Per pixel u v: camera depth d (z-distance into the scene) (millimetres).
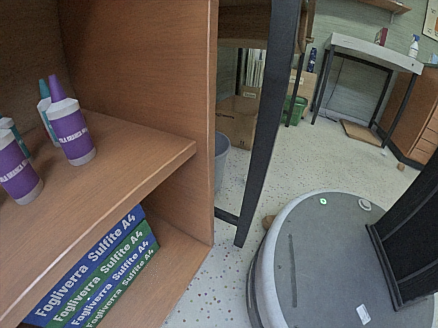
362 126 1576
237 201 696
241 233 460
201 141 219
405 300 143
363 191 749
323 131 1385
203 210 320
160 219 480
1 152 73
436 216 143
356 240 295
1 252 58
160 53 170
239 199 705
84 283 186
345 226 330
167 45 160
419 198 189
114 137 225
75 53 254
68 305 152
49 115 118
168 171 185
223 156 569
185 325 313
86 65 255
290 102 1249
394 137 1160
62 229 96
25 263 63
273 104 225
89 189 136
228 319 334
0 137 72
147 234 331
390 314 147
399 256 200
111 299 250
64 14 201
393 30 928
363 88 1454
